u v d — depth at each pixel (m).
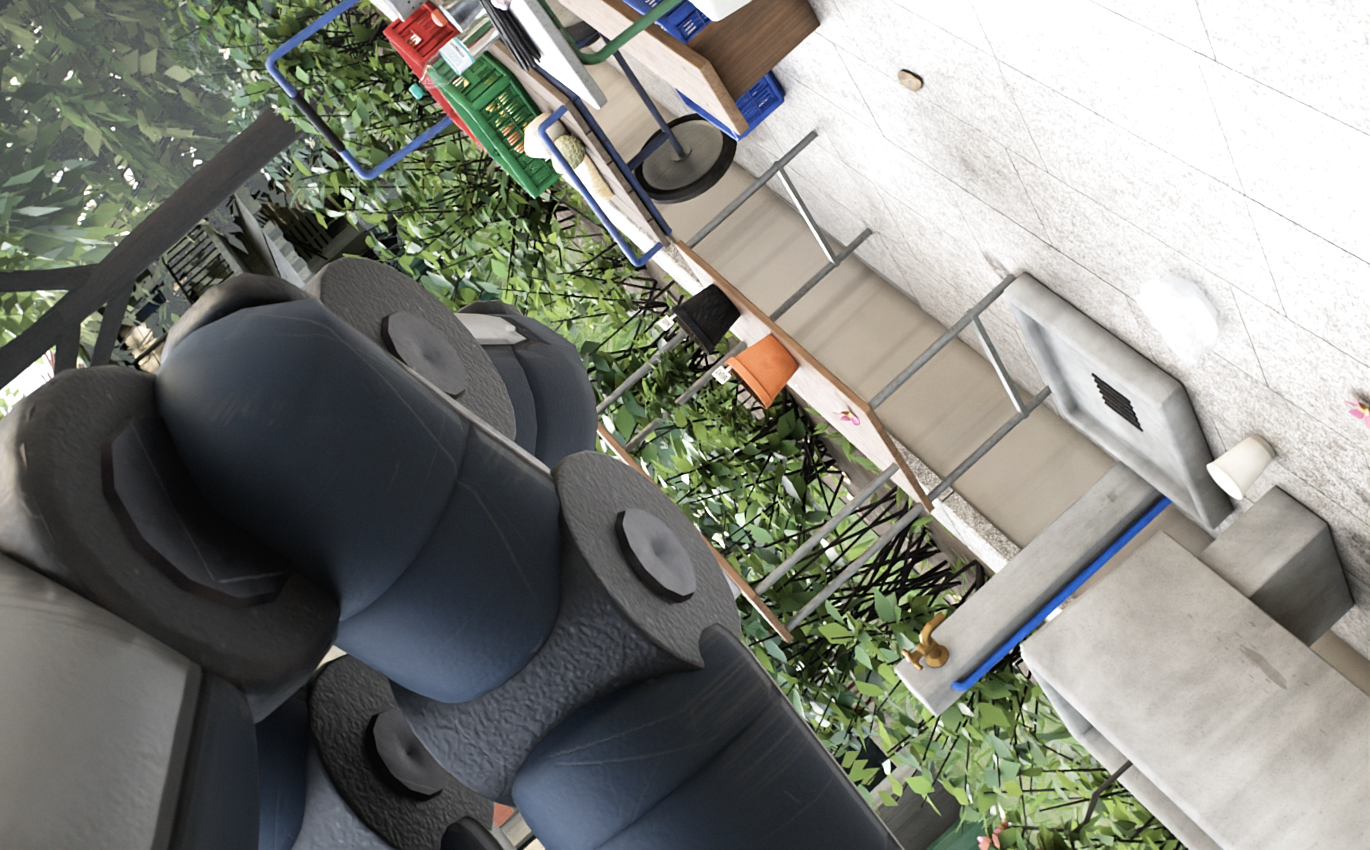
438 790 0.115
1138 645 3.379
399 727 0.116
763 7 3.658
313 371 0.093
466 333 0.131
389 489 0.094
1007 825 3.645
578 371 0.143
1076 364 3.901
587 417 0.142
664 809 0.100
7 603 0.080
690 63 3.576
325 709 0.112
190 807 0.077
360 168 5.811
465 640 0.099
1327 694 3.168
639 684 0.102
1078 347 3.665
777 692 0.107
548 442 0.137
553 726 0.103
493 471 0.099
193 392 0.092
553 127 4.871
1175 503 3.919
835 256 4.753
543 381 0.137
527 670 0.102
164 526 0.088
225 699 0.084
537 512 0.100
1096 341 3.646
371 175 5.841
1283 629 3.275
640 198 4.929
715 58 3.662
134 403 0.093
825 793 0.103
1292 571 3.407
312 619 0.093
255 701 0.089
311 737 0.110
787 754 0.103
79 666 0.078
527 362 0.136
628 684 0.102
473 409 0.124
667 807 0.100
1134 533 3.999
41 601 0.081
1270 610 3.444
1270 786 3.115
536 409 0.136
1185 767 3.200
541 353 0.140
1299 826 3.053
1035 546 4.043
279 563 0.093
